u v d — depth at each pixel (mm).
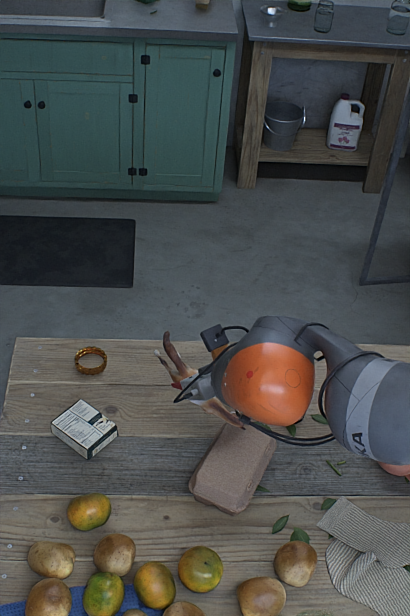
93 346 1766
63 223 3598
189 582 1327
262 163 4115
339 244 3633
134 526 1454
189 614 1269
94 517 1393
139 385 1719
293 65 3914
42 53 3198
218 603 1350
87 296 3254
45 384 1700
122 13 3219
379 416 965
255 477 1485
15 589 1344
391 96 3597
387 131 3724
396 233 3728
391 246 3648
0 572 1366
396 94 3591
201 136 3502
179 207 3769
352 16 3598
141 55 3218
